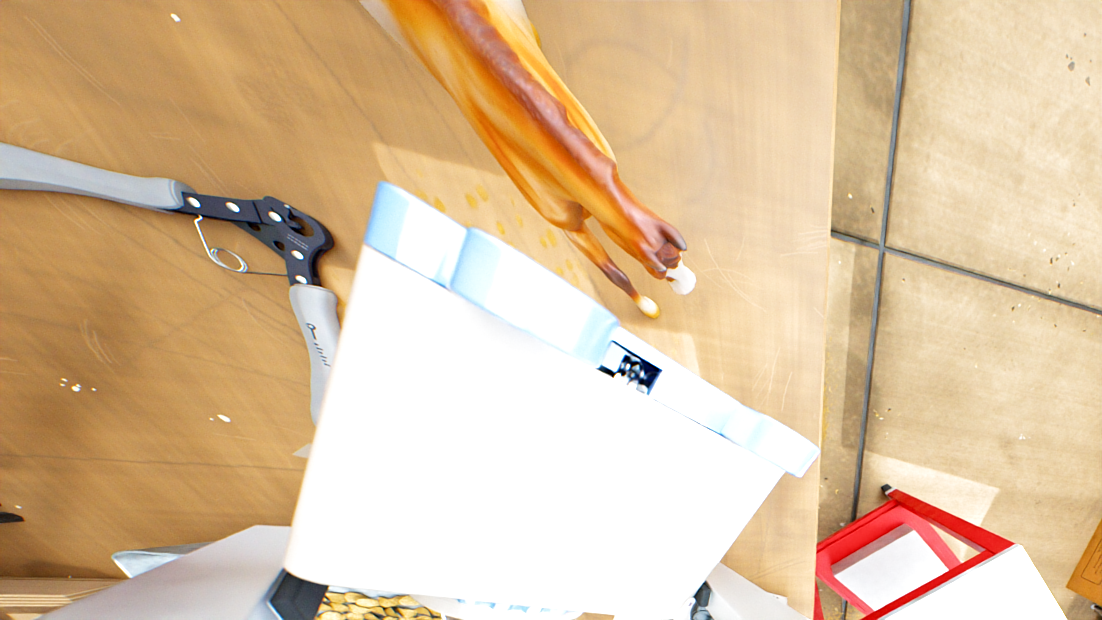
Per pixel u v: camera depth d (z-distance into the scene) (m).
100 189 0.170
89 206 0.177
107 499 0.240
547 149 0.120
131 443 0.227
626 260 0.227
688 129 0.202
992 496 1.301
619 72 0.187
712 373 0.270
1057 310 0.997
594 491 0.067
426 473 0.054
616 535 0.075
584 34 0.179
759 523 0.346
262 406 0.230
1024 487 1.307
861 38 0.667
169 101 0.166
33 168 0.163
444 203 0.199
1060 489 1.346
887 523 1.054
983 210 0.843
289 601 0.056
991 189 0.825
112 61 0.159
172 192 0.174
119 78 0.161
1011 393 1.102
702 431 0.069
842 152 0.744
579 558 0.074
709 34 0.186
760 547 0.361
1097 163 0.838
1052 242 0.906
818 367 0.282
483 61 0.112
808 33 0.193
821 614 0.740
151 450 0.231
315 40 0.165
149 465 0.234
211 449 0.236
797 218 0.232
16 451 0.219
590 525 0.071
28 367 0.202
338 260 0.203
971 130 0.764
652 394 0.061
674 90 0.194
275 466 0.248
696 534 0.084
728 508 0.083
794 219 0.232
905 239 0.843
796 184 0.223
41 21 0.151
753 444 0.064
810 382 0.287
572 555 0.073
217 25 0.159
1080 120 0.791
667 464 0.070
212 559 0.058
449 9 0.109
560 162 0.121
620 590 0.084
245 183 0.183
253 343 0.214
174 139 0.172
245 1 0.157
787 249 0.239
